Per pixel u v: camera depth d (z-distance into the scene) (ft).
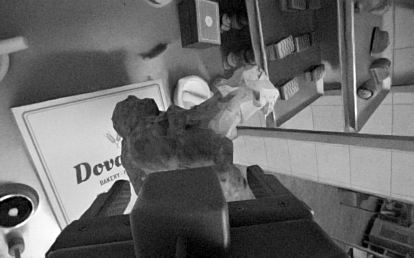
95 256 0.268
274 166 4.542
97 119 1.079
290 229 0.285
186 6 1.689
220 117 0.678
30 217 1.143
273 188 0.488
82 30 1.328
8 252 1.109
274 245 0.260
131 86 1.180
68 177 1.013
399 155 2.963
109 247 0.282
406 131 2.814
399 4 2.434
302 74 2.817
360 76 2.007
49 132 0.953
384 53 2.494
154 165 0.548
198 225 0.235
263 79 0.779
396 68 2.652
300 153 4.003
